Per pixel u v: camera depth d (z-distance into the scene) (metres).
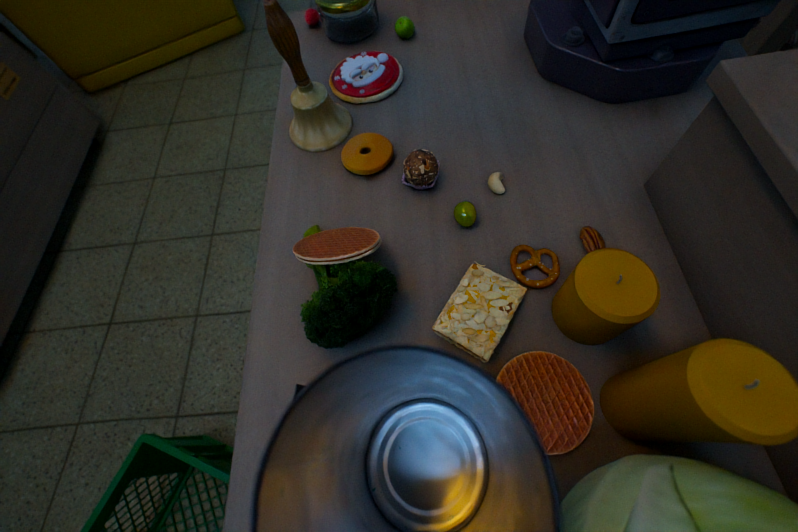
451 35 0.538
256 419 0.327
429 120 0.467
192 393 1.100
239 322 1.187
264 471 0.131
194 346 1.166
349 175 0.441
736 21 0.383
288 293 0.380
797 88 0.255
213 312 1.213
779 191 0.240
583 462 0.288
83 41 1.636
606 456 0.288
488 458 0.289
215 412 1.069
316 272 0.356
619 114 0.440
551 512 0.119
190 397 1.095
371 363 0.161
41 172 1.320
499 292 0.341
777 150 0.238
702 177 0.310
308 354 0.349
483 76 0.493
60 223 1.454
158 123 1.661
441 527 0.275
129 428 1.074
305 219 0.419
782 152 0.236
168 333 1.196
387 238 0.397
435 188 0.419
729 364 0.193
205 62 1.828
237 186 1.445
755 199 0.264
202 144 1.571
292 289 0.381
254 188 1.431
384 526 0.264
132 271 1.318
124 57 1.745
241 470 0.310
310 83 0.418
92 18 1.594
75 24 1.584
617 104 0.447
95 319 1.246
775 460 0.273
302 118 0.439
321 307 0.303
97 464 1.039
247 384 0.342
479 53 0.514
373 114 0.482
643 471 0.196
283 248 0.405
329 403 0.172
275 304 0.376
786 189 0.235
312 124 0.443
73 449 1.064
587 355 0.323
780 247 0.250
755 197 0.264
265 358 0.352
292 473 0.156
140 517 0.969
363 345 0.348
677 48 0.407
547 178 0.410
